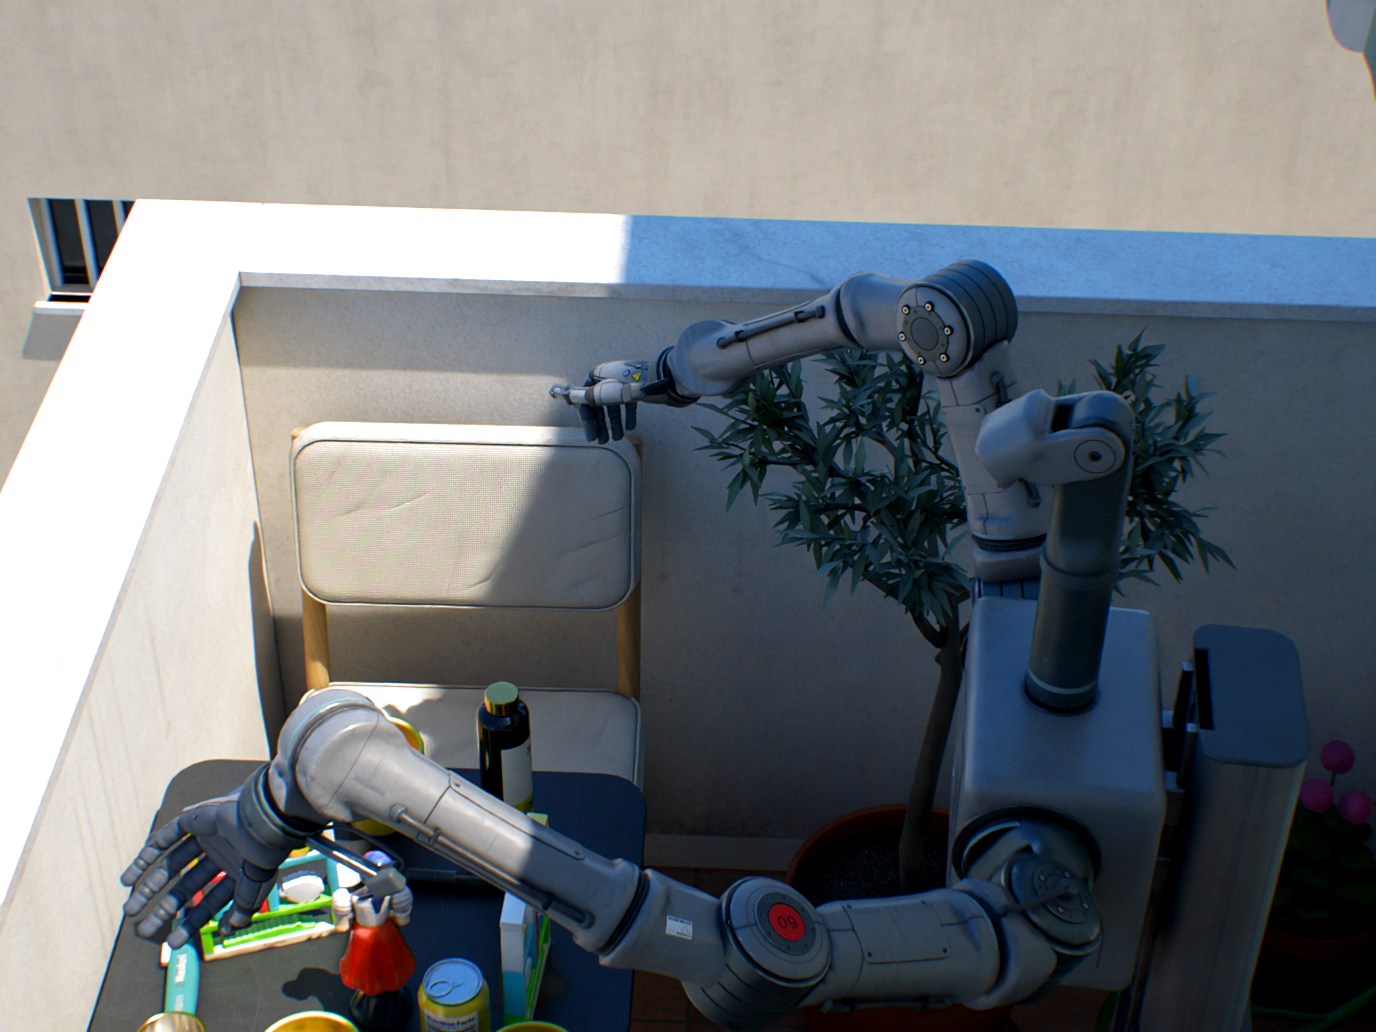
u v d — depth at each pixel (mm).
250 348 2810
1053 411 1811
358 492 2790
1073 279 2720
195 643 2652
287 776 1591
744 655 3087
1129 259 2758
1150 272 2735
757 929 1633
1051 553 1860
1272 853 1942
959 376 2090
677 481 2909
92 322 2622
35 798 2014
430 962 2267
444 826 1582
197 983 2228
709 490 2916
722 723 3167
